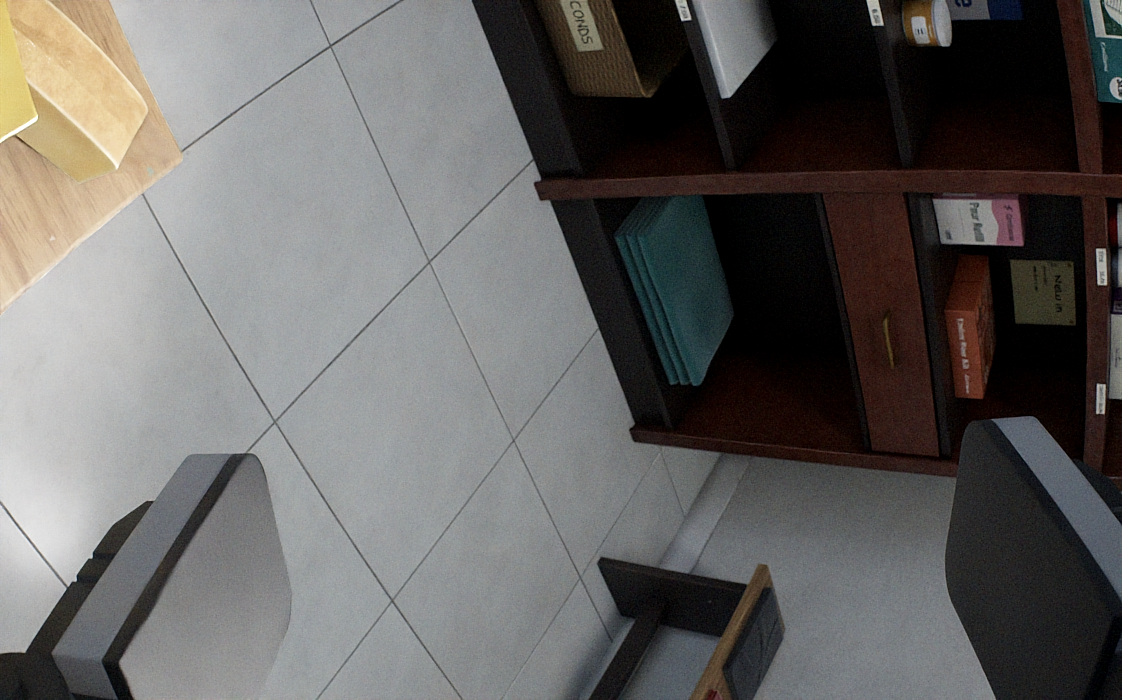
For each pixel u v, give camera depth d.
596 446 2.264
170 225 1.314
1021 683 0.076
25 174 0.421
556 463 2.136
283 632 0.100
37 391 1.148
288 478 1.525
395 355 1.713
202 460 0.093
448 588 1.861
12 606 1.107
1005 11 1.497
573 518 2.203
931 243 1.674
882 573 2.265
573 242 2.104
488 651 1.974
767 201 2.152
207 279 1.376
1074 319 1.900
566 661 2.217
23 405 1.130
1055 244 1.820
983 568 0.088
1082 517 0.072
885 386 1.889
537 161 2.004
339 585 1.625
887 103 1.795
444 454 1.834
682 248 2.133
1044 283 1.890
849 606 2.223
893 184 1.579
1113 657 0.060
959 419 1.970
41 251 0.433
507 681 2.033
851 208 1.669
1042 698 0.070
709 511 2.637
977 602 0.089
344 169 1.585
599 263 2.106
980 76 1.686
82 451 1.211
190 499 0.085
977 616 0.089
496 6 1.792
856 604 2.220
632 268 2.082
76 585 0.079
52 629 0.072
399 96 1.676
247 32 1.392
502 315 1.953
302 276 1.528
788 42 1.866
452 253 1.820
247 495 0.093
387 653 1.727
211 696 0.079
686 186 1.813
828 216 1.706
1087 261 1.456
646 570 2.220
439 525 1.832
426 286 1.768
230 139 1.389
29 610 1.131
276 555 0.100
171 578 0.074
